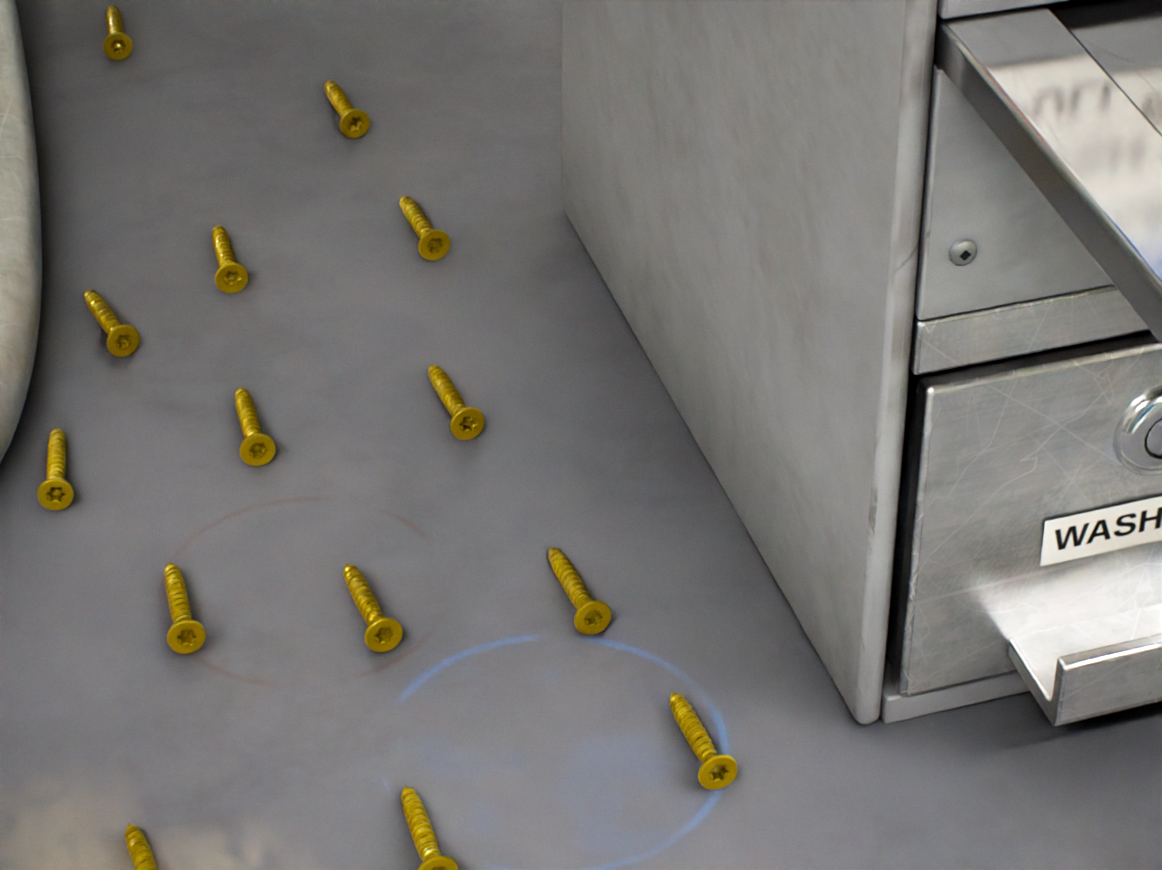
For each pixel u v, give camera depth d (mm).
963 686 647
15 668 660
